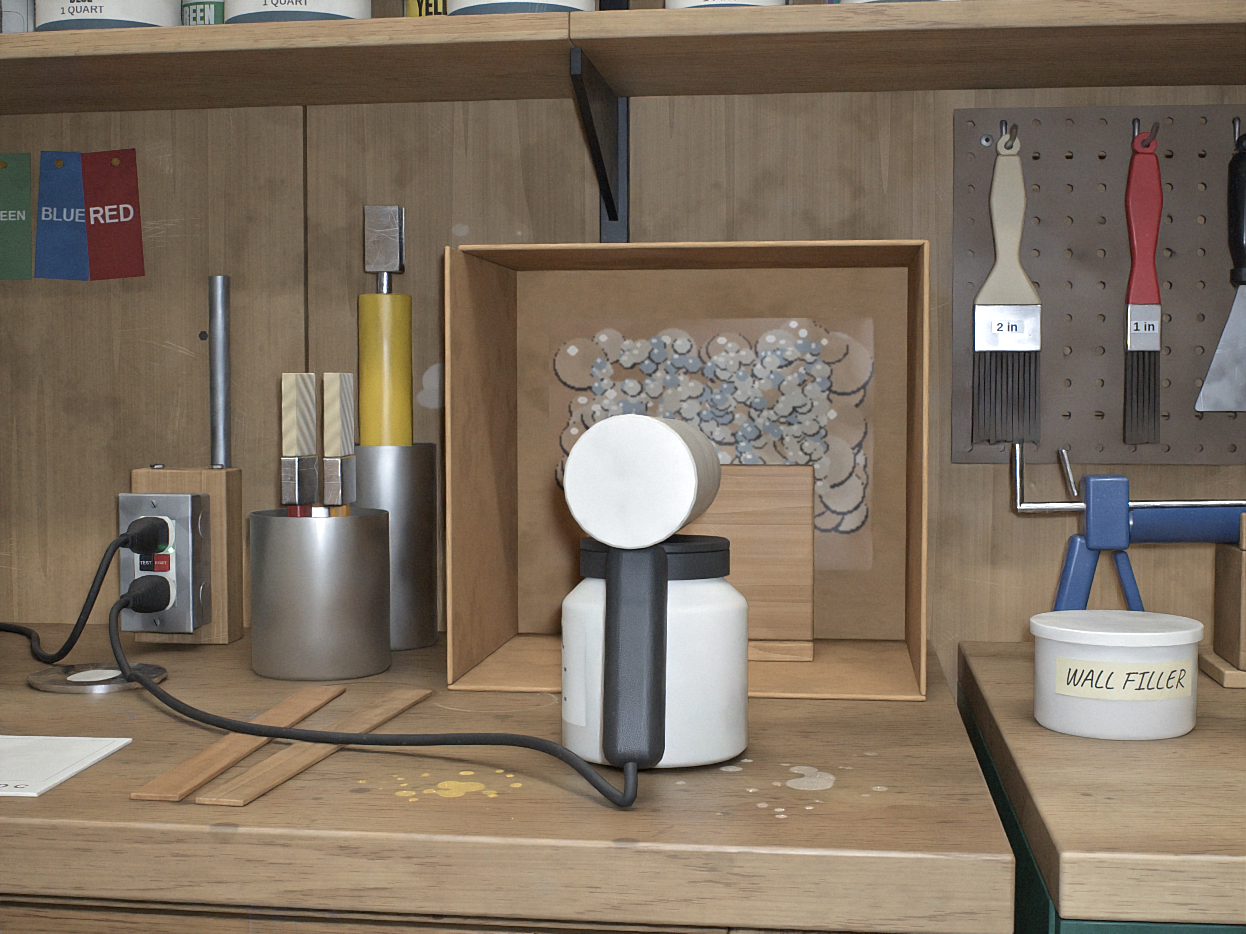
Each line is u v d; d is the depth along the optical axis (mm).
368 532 1159
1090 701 953
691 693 871
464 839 750
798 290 1299
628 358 1319
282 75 1232
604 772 875
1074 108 1273
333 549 1143
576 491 802
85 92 1296
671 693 869
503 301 1274
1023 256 1284
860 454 1299
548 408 1330
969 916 721
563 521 1333
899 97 1315
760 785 845
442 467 1379
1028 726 990
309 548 1139
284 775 853
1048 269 1282
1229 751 918
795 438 1305
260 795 822
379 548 1170
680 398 1315
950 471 1324
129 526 1234
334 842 758
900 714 1028
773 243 1106
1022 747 932
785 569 1207
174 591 1261
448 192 1367
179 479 1306
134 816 783
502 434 1273
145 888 772
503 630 1281
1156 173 1226
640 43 1121
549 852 745
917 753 918
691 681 871
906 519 1285
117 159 1400
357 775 868
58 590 1430
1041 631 977
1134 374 1235
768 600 1210
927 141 1313
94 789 835
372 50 1142
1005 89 1303
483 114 1360
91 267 1410
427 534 1292
